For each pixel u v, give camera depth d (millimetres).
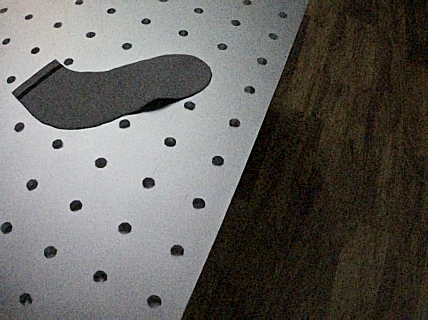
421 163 1274
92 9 482
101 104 409
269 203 1149
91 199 361
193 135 404
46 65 428
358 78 1426
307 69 1415
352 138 1289
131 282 330
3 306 304
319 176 1207
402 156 1278
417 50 1569
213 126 412
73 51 444
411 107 1393
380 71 1462
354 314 1011
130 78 427
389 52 1528
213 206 370
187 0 504
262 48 473
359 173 1227
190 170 386
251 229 1106
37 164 372
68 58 439
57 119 395
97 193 365
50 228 344
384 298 1038
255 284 1033
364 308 1021
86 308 315
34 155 376
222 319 982
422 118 1375
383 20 1635
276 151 1234
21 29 457
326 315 1006
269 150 1233
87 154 383
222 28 483
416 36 1620
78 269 330
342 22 1578
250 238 1093
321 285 1046
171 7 494
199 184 379
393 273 1077
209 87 436
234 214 1123
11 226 352
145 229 353
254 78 448
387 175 1235
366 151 1271
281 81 1373
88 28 464
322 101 1350
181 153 393
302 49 1463
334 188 1193
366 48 1517
